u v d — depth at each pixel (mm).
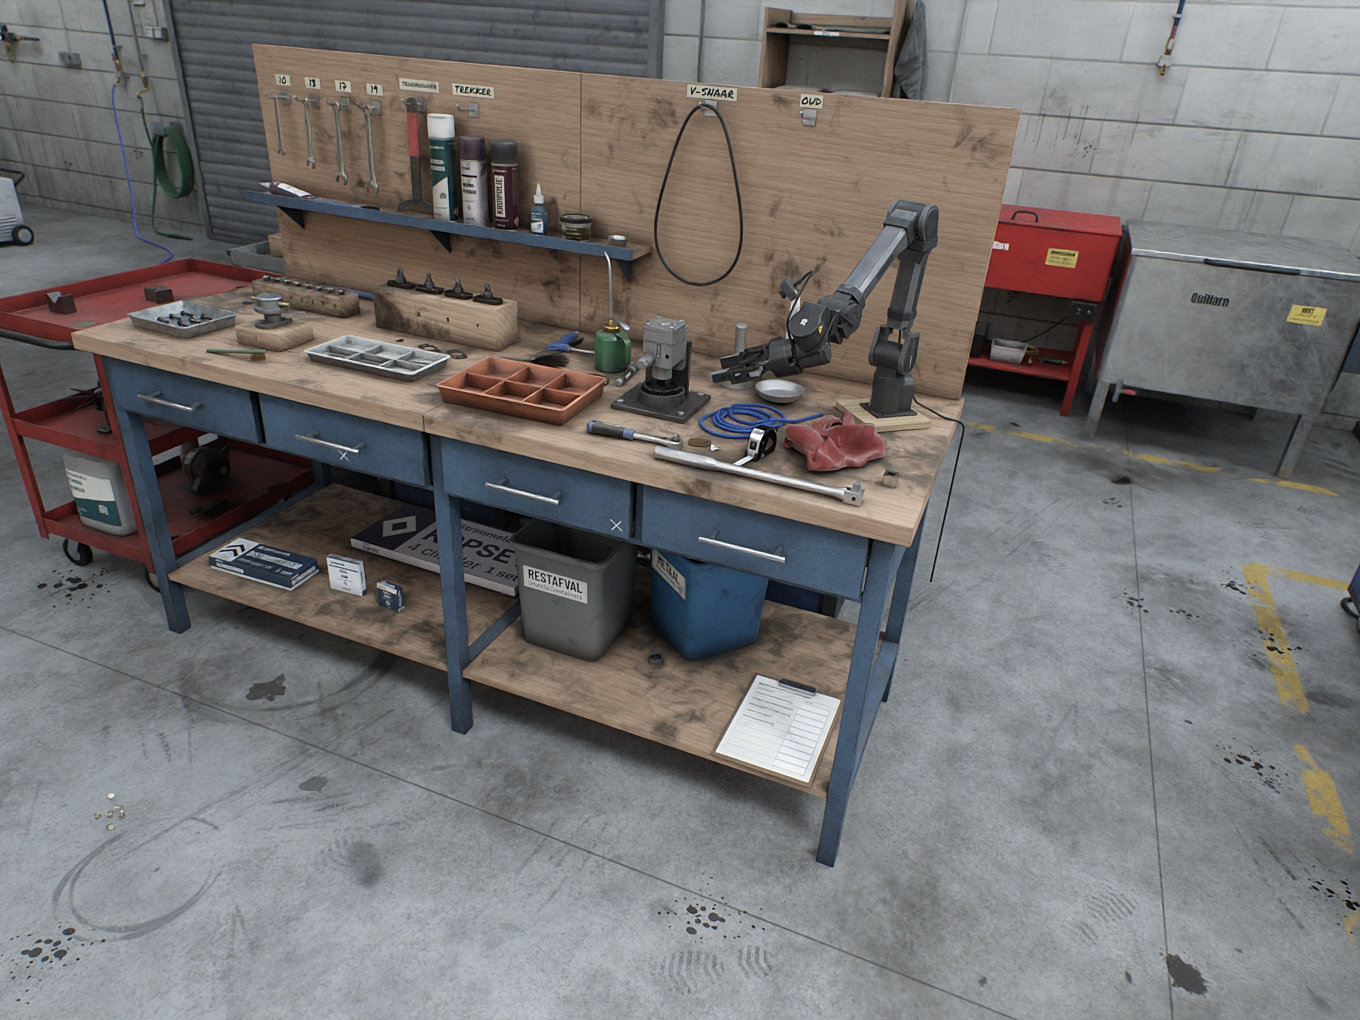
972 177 1900
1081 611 2955
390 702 2380
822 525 1602
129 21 6410
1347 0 3920
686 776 2202
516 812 2074
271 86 2475
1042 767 2302
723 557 1736
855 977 1759
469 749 2243
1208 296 3802
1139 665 2711
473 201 2280
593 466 1741
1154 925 1905
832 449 1726
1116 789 2249
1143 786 2263
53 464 3467
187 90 6381
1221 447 4280
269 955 1734
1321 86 4066
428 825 2027
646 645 2328
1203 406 4770
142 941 1747
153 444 2516
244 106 6248
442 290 2276
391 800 2085
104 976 1682
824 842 1963
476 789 2129
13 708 2289
